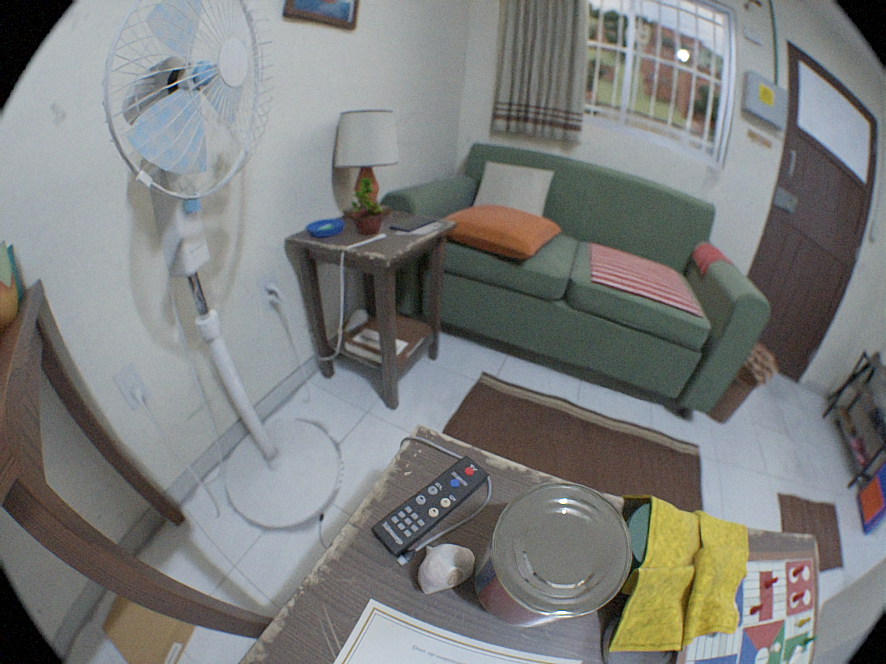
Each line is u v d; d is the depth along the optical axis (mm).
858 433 687
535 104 1301
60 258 232
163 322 537
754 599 195
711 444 952
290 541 635
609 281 989
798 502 624
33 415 96
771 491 719
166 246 357
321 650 208
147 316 489
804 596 141
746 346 766
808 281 1019
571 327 1087
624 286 972
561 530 250
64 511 77
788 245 1021
